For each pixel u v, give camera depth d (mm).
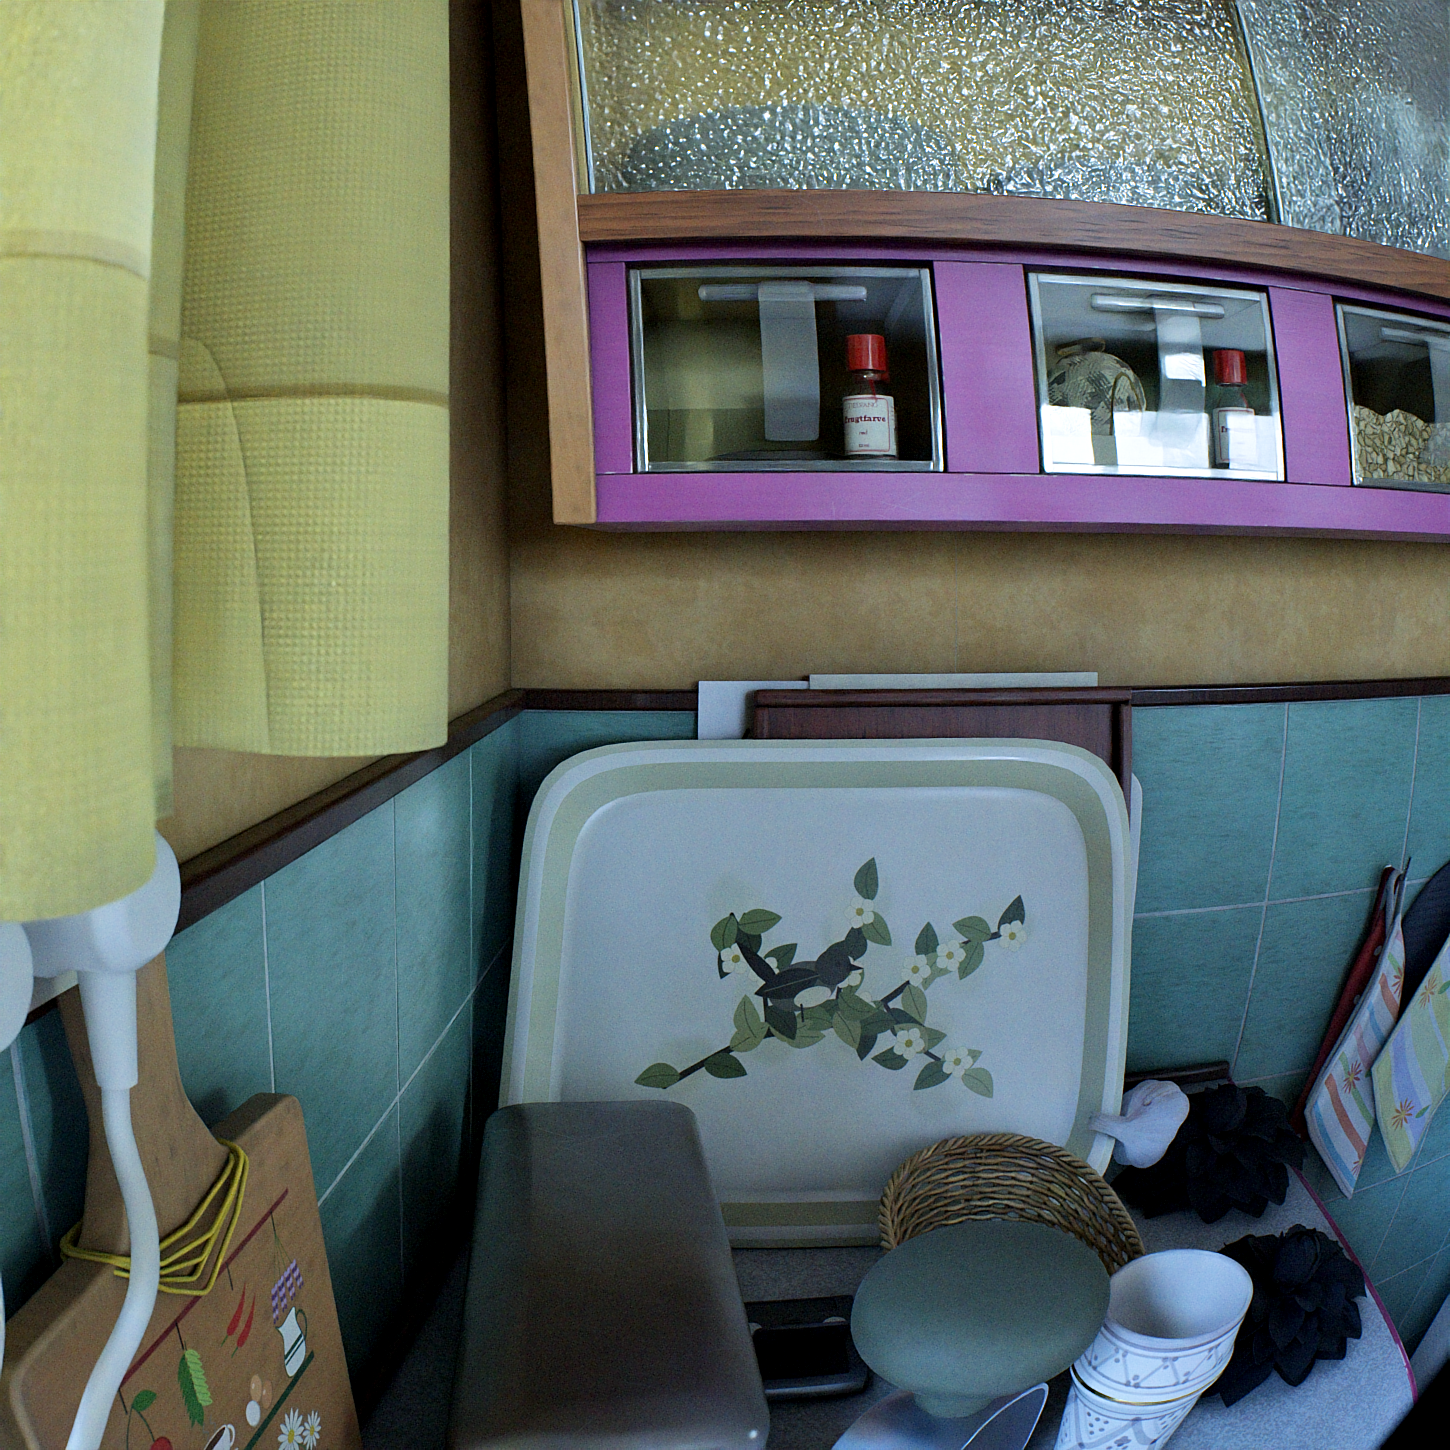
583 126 533
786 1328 450
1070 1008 611
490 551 779
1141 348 661
